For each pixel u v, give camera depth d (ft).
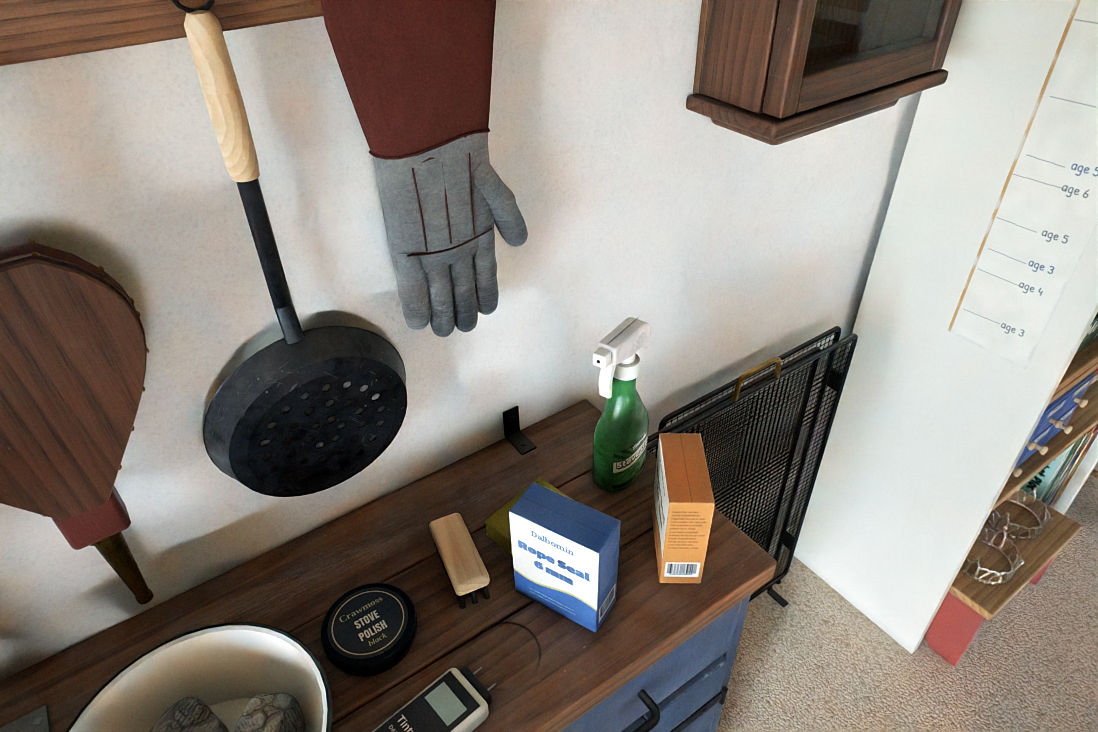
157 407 2.169
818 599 5.449
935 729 4.661
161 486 2.311
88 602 2.370
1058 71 3.067
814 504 5.347
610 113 2.608
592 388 3.361
